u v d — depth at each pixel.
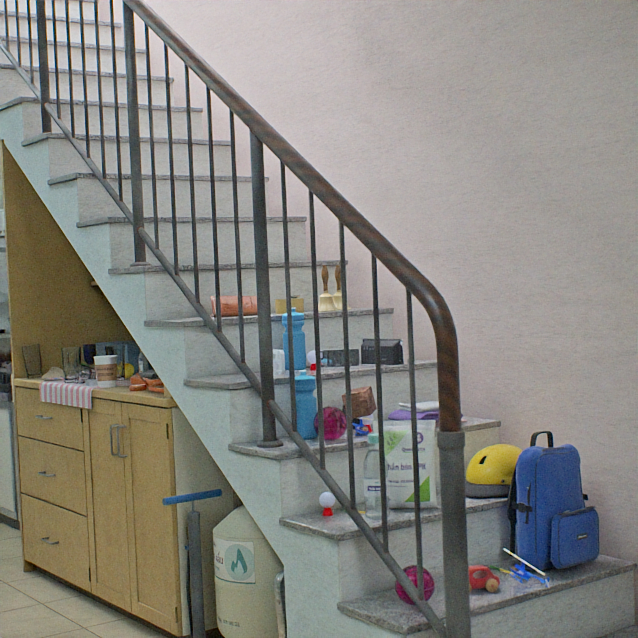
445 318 2.499
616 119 3.105
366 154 4.039
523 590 2.860
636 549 3.132
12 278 4.665
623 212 3.104
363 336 3.838
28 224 4.704
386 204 3.961
